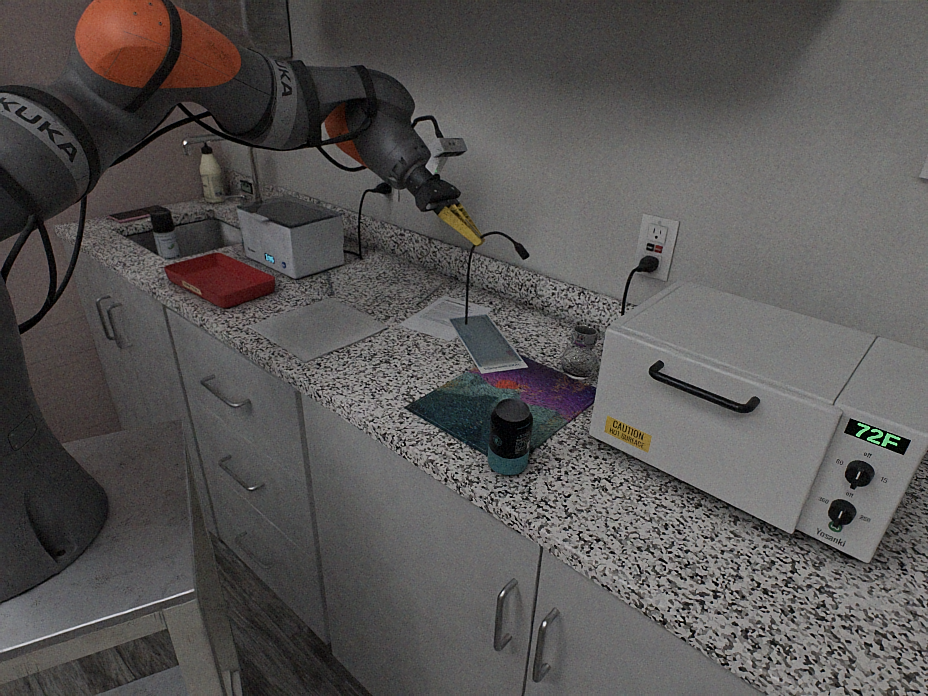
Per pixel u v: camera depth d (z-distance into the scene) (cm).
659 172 105.3
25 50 155.1
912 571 72.7
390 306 131.8
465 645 101.4
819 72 85.4
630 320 83.8
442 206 107.4
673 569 71.5
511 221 130.7
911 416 65.5
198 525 110.0
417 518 97.3
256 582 175.9
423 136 139.0
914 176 82.6
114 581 74.3
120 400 193.6
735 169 97.0
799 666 61.6
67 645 69.7
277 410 118.3
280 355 112.0
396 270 149.9
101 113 81.6
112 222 174.4
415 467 92.4
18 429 70.3
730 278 103.6
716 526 77.8
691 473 81.3
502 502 80.2
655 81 100.4
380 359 111.8
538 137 118.8
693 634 65.4
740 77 92.0
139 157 182.9
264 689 149.0
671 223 106.5
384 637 122.4
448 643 105.2
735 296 92.1
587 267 121.9
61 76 82.2
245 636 161.1
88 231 167.1
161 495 87.1
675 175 103.6
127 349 169.3
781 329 82.8
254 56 91.8
